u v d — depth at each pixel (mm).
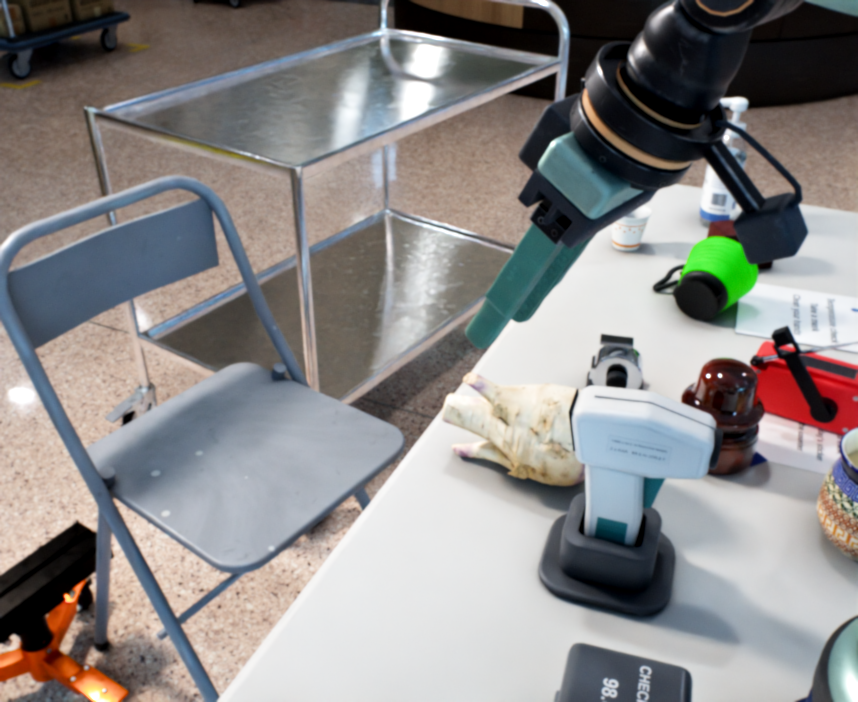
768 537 746
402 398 2203
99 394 2208
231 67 4925
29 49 4578
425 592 691
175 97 1809
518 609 678
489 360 980
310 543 1770
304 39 5517
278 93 1840
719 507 778
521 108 4304
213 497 1208
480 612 675
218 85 1888
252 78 1938
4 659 1416
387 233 2467
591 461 644
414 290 2180
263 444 1308
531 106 4333
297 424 1351
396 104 1779
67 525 1809
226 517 1174
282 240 2990
